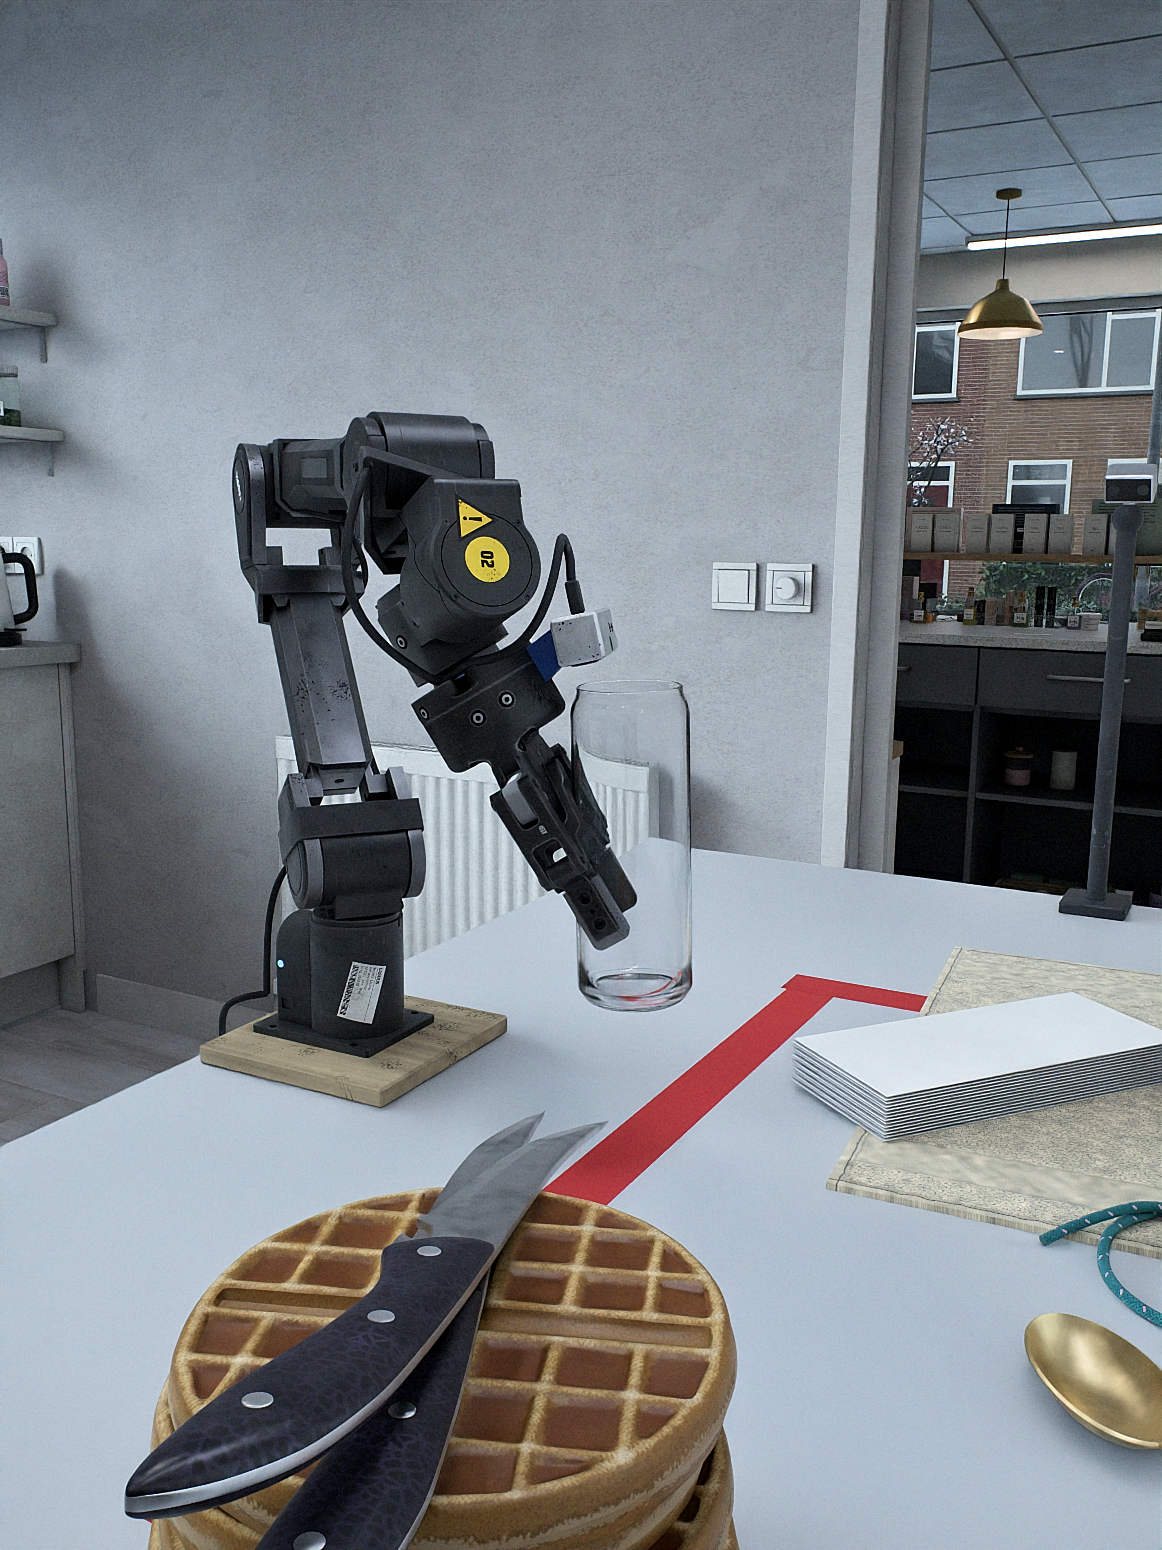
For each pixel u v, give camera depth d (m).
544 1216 0.492
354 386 2.641
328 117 2.574
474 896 2.569
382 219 2.551
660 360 2.327
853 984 1.086
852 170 2.111
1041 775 4.132
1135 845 4.063
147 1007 3.181
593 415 2.403
